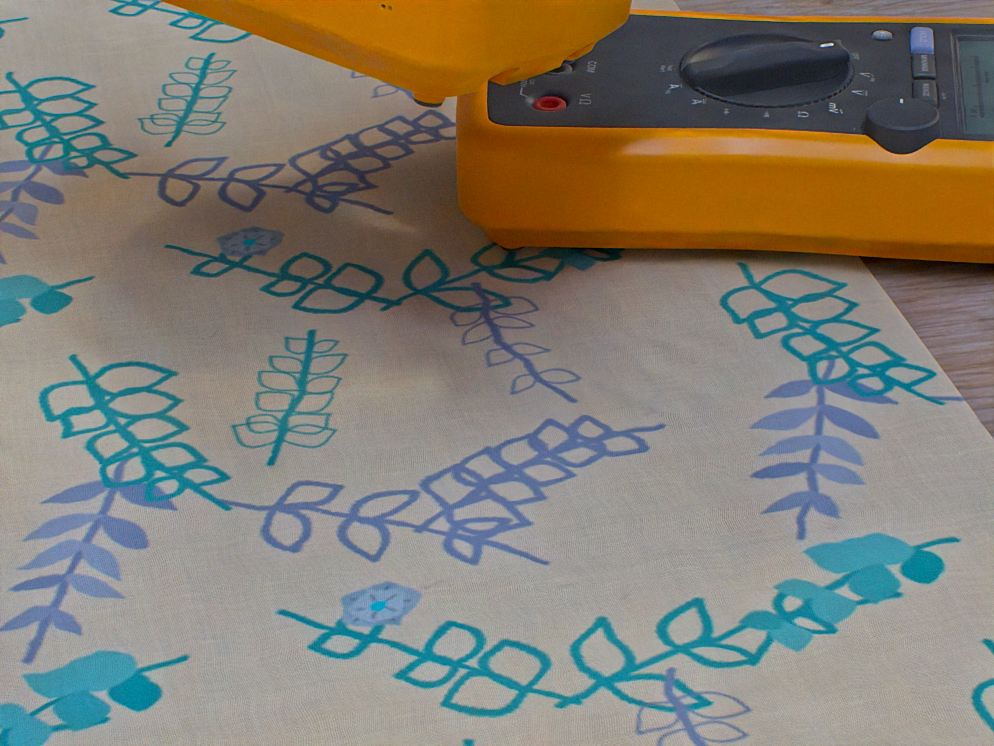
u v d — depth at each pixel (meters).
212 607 0.609
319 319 0.711
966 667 0.586
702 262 0.731
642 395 0.677
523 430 0.666
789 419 0.667
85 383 0.687
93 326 0.710
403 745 0.568
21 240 0.748
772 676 0.585
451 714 0.576
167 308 0.717
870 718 0.572
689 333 0.701
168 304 0.719
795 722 0.572
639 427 0.666
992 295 0.715
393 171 0.776
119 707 0.581
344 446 0.661
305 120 0.804
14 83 0.829
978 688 0.580
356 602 0.610
